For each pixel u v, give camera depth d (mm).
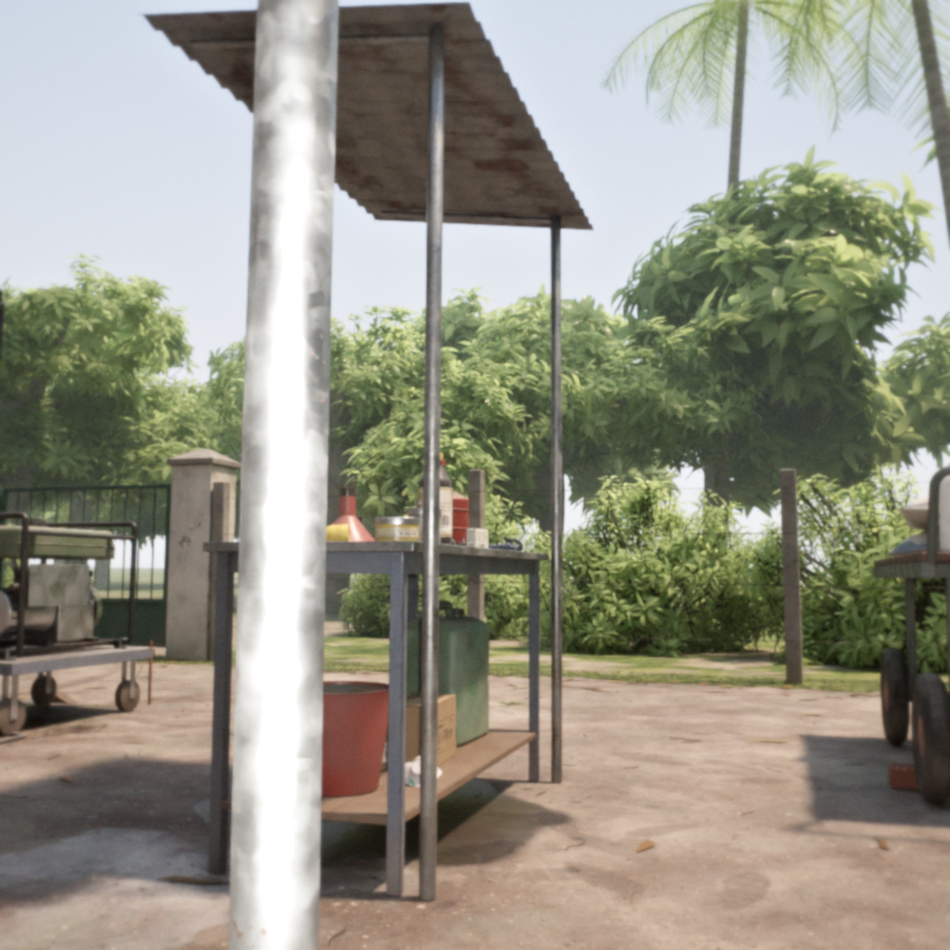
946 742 2693
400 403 16153
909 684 3827
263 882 426
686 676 6480
